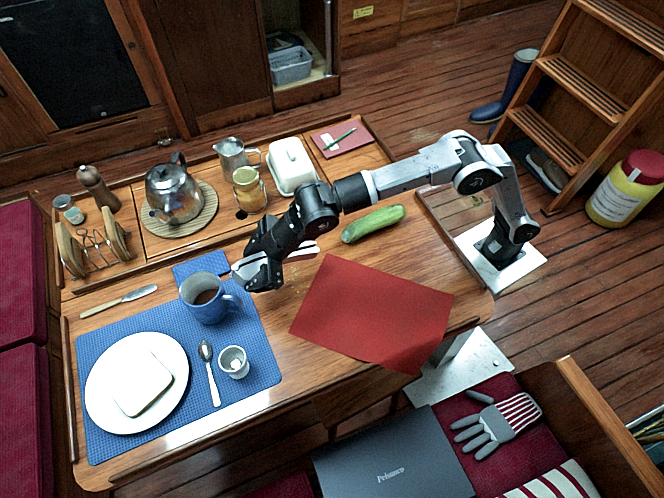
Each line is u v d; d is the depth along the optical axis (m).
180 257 0.930
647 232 1.851
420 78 2.519
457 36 2.770
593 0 1.539
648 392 1.467
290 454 1.378
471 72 2.543
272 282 0.690
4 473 0.965
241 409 0.755
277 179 1.055
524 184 2.024
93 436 0.731
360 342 0.821
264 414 0.738
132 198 1.045
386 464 0.945
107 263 0.911
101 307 0.866
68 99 1.864
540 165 2.040
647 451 0.970
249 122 2.322
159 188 0.900
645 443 0.815
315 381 0.781
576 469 0.891
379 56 2.658
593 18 1.773
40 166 2.062
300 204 0.641
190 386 0.777
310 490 0.943
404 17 2.635
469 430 0.980
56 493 1.034
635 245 1.814
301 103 2.377
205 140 2.246
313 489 0.953
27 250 1.329
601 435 0.855
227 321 0.848
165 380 0.763
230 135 2.266
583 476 0.877
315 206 0.624
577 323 1.617
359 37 2.558
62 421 1.175
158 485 1.335
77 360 0.808
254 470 1.354
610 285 1.707
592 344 1.568
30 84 1.755
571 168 1.742
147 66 2.003
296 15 2.573
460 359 1.533
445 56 2.643
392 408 1.434
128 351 0.807
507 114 1.961
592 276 1.734
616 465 0.844
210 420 0.745
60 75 1.774
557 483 0.865
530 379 1.031
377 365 0.788
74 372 0.798
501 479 0.931
